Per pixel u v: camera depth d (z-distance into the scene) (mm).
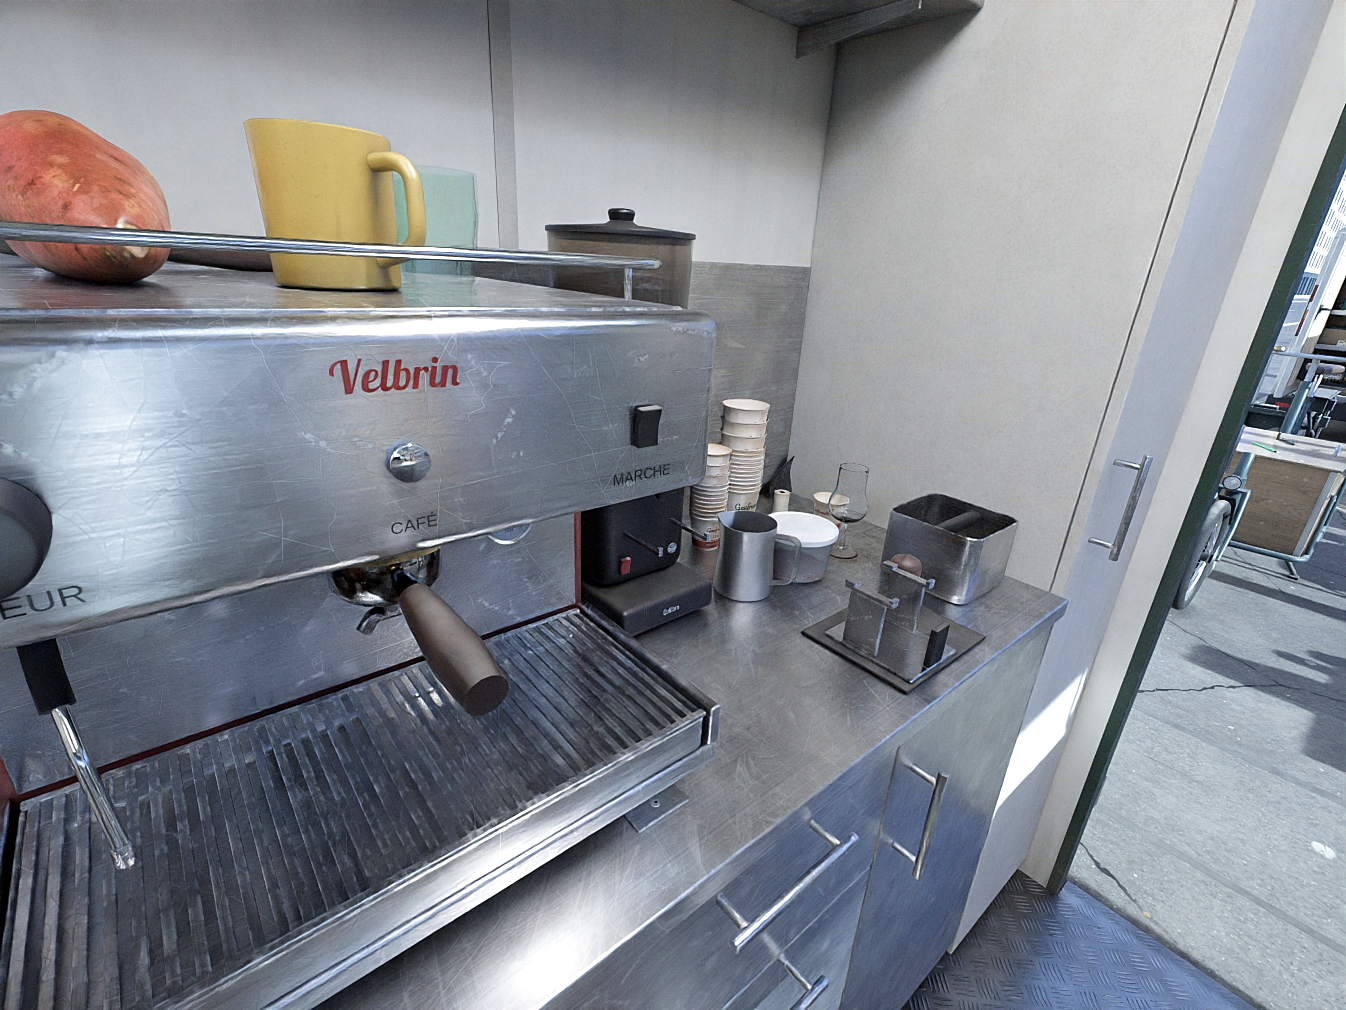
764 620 877
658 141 934
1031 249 932
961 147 978
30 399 240
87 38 551
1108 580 1172
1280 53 836
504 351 355
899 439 1156
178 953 342
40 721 421
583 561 840
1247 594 3035
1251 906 1510
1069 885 1528
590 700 547
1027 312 953
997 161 944
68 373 245
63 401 246
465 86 748
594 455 418
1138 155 819
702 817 564
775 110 1057
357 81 680
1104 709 1335
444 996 420
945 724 819
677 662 776
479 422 359
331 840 408
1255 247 1025
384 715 517
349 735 495
